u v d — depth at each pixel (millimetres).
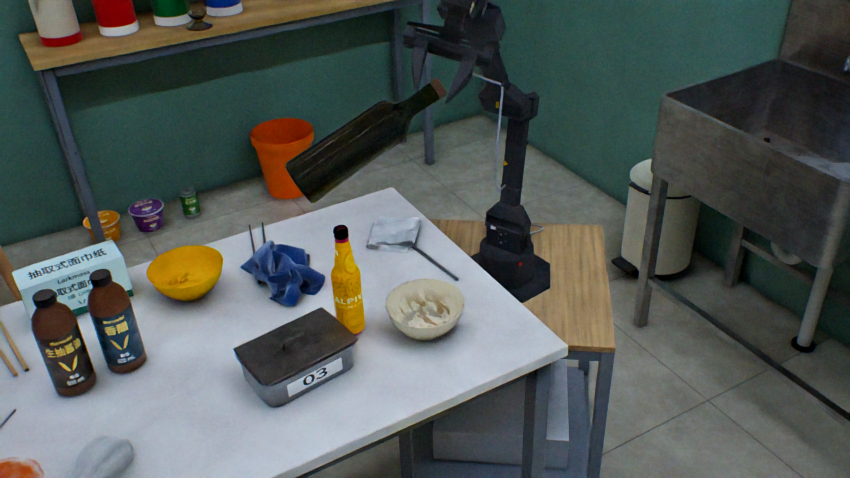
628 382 2436
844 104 2250
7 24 2818
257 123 3468
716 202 2137
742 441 2234
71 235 3224
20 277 1538
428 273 1678
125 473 1260
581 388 2211
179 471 1260
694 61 2734
